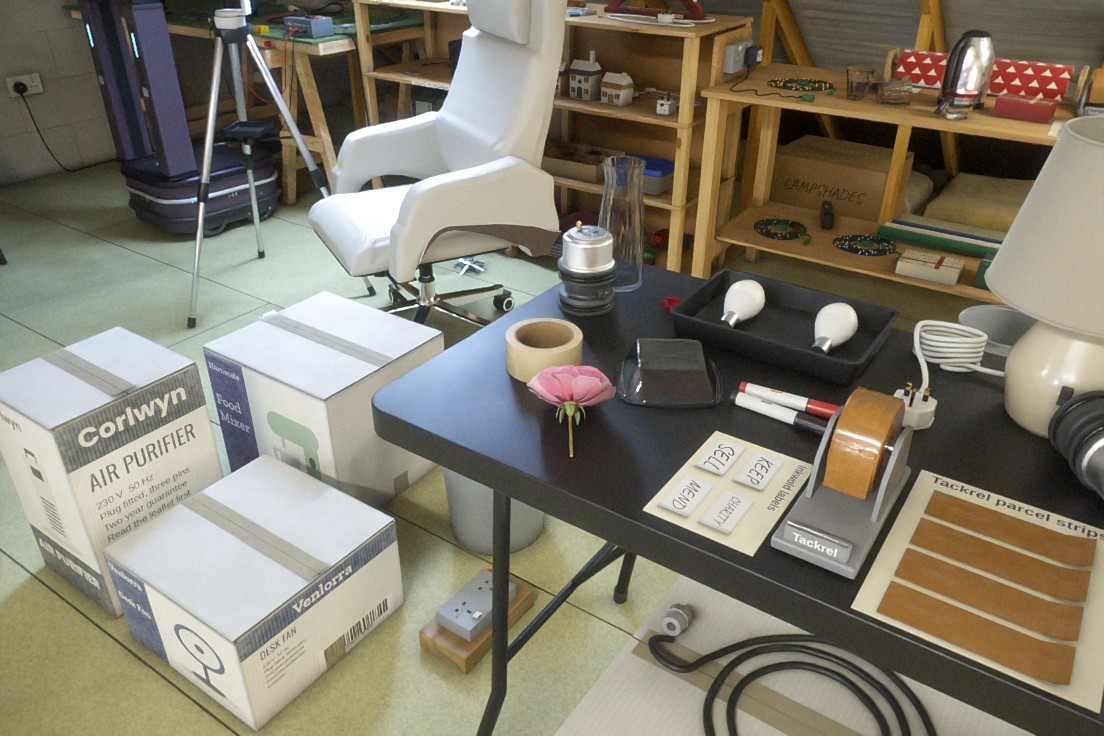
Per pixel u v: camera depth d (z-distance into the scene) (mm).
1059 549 837
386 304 3031
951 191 4015
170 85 3262
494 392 1095
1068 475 948
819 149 3748
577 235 1256
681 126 2750
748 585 822
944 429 1027
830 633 788
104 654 1651
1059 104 2536
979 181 4099
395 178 4325
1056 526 869
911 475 946
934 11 3022
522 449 985
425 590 1806
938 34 3177
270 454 2005
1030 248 919
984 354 1193
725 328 1170
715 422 1037
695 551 843
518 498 969
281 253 3441
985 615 762
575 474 944
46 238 3569
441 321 2916
